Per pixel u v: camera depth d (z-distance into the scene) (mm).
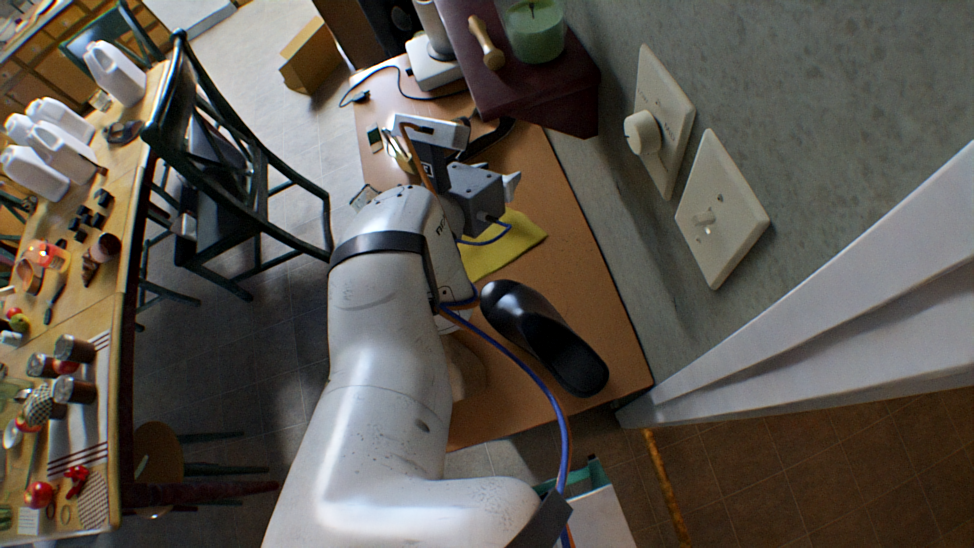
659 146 296
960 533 898
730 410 311
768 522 1087
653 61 258
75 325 999
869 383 138
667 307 451
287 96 2311
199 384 1706
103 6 2448
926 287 101
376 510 161
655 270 451
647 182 377
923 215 92
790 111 155
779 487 1119
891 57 97
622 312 675
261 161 1515
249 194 1336
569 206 764
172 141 962
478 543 140
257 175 1403
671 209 342
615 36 308
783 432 1178
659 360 566
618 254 606
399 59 1024
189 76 1065
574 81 377
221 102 1299
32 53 2439
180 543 1439
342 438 197
